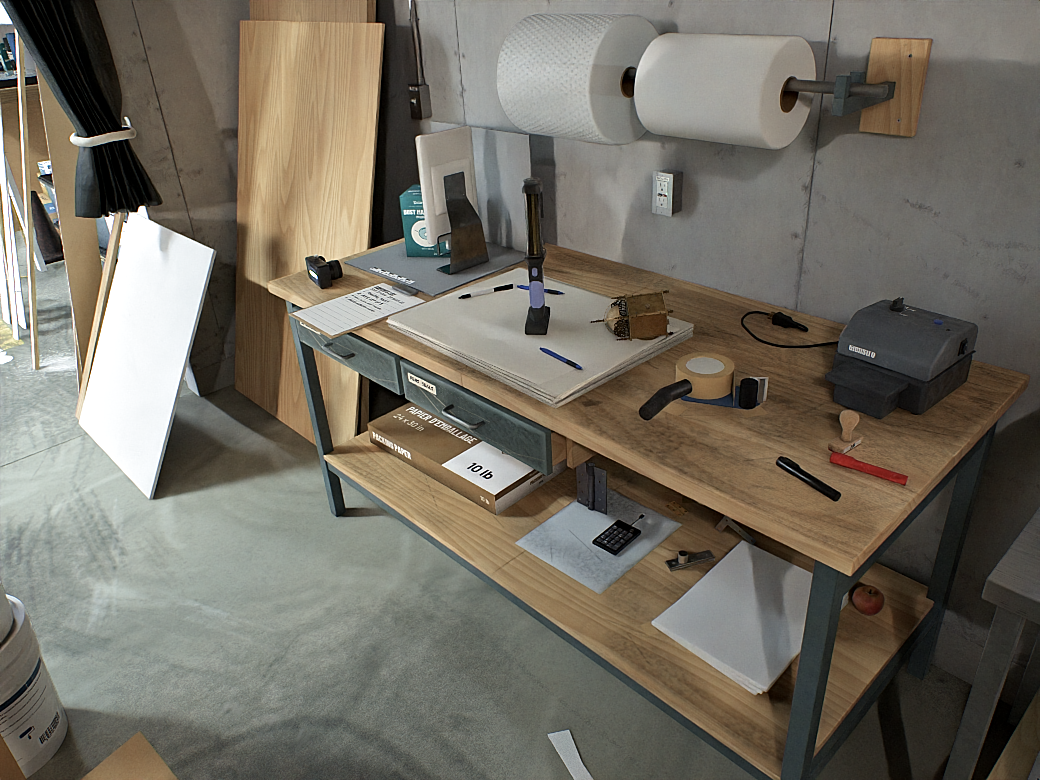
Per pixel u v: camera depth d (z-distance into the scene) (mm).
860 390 1456
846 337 1544
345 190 2743
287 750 1922
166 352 2903
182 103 3113
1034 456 1653
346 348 2140
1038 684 1778
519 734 1923
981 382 1581
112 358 3227
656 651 1795
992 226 1549
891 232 1697
